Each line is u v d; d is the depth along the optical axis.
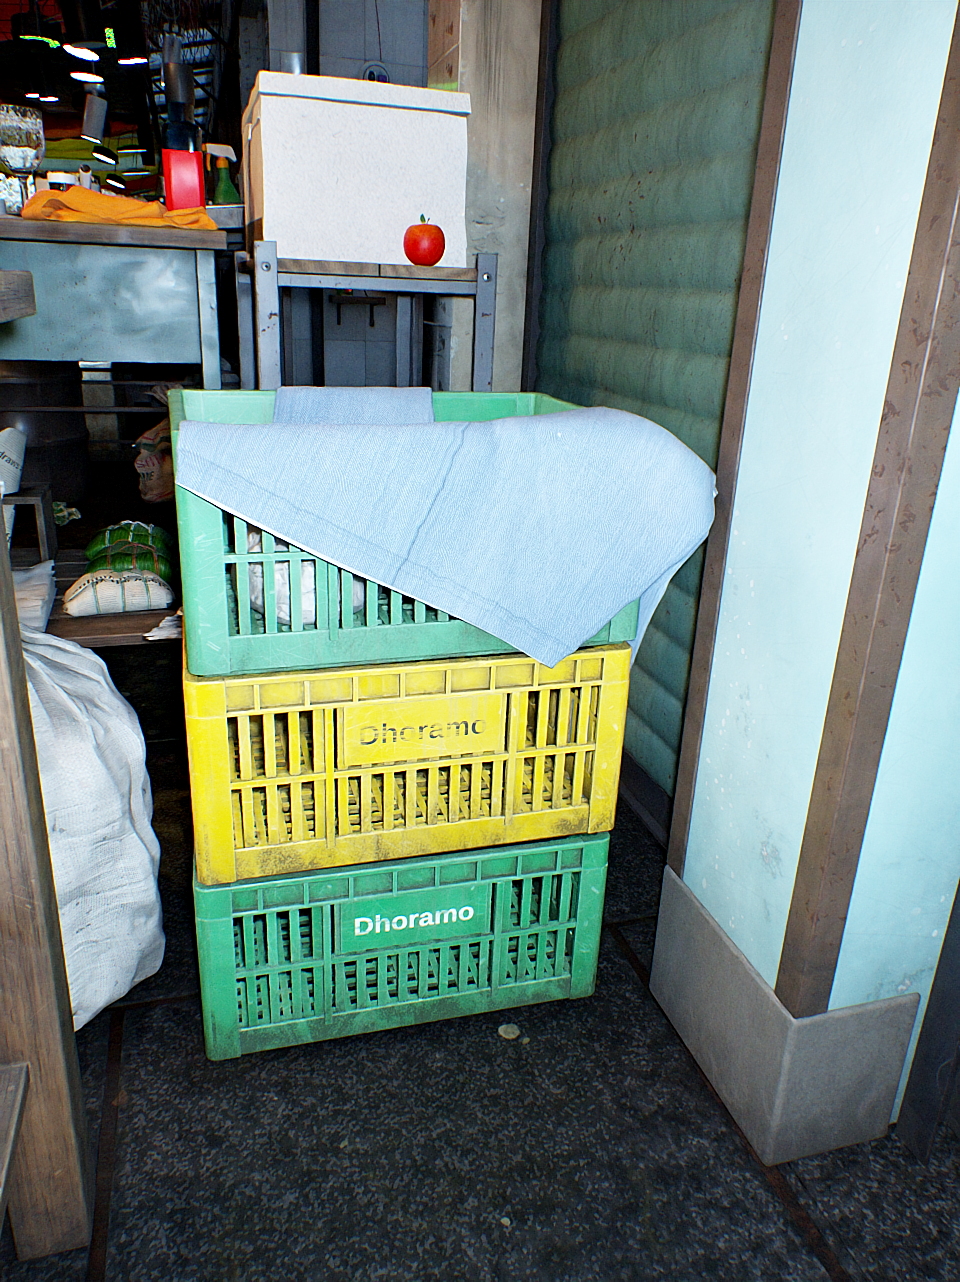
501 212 1.649
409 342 1.872
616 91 1.361
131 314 1.233
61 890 0.870
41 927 0.642
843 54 0.661
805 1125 0.835
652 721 1.375
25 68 5.257
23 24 5.226
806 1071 0.810
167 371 3.781
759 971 0.838
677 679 1.292
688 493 0.819
